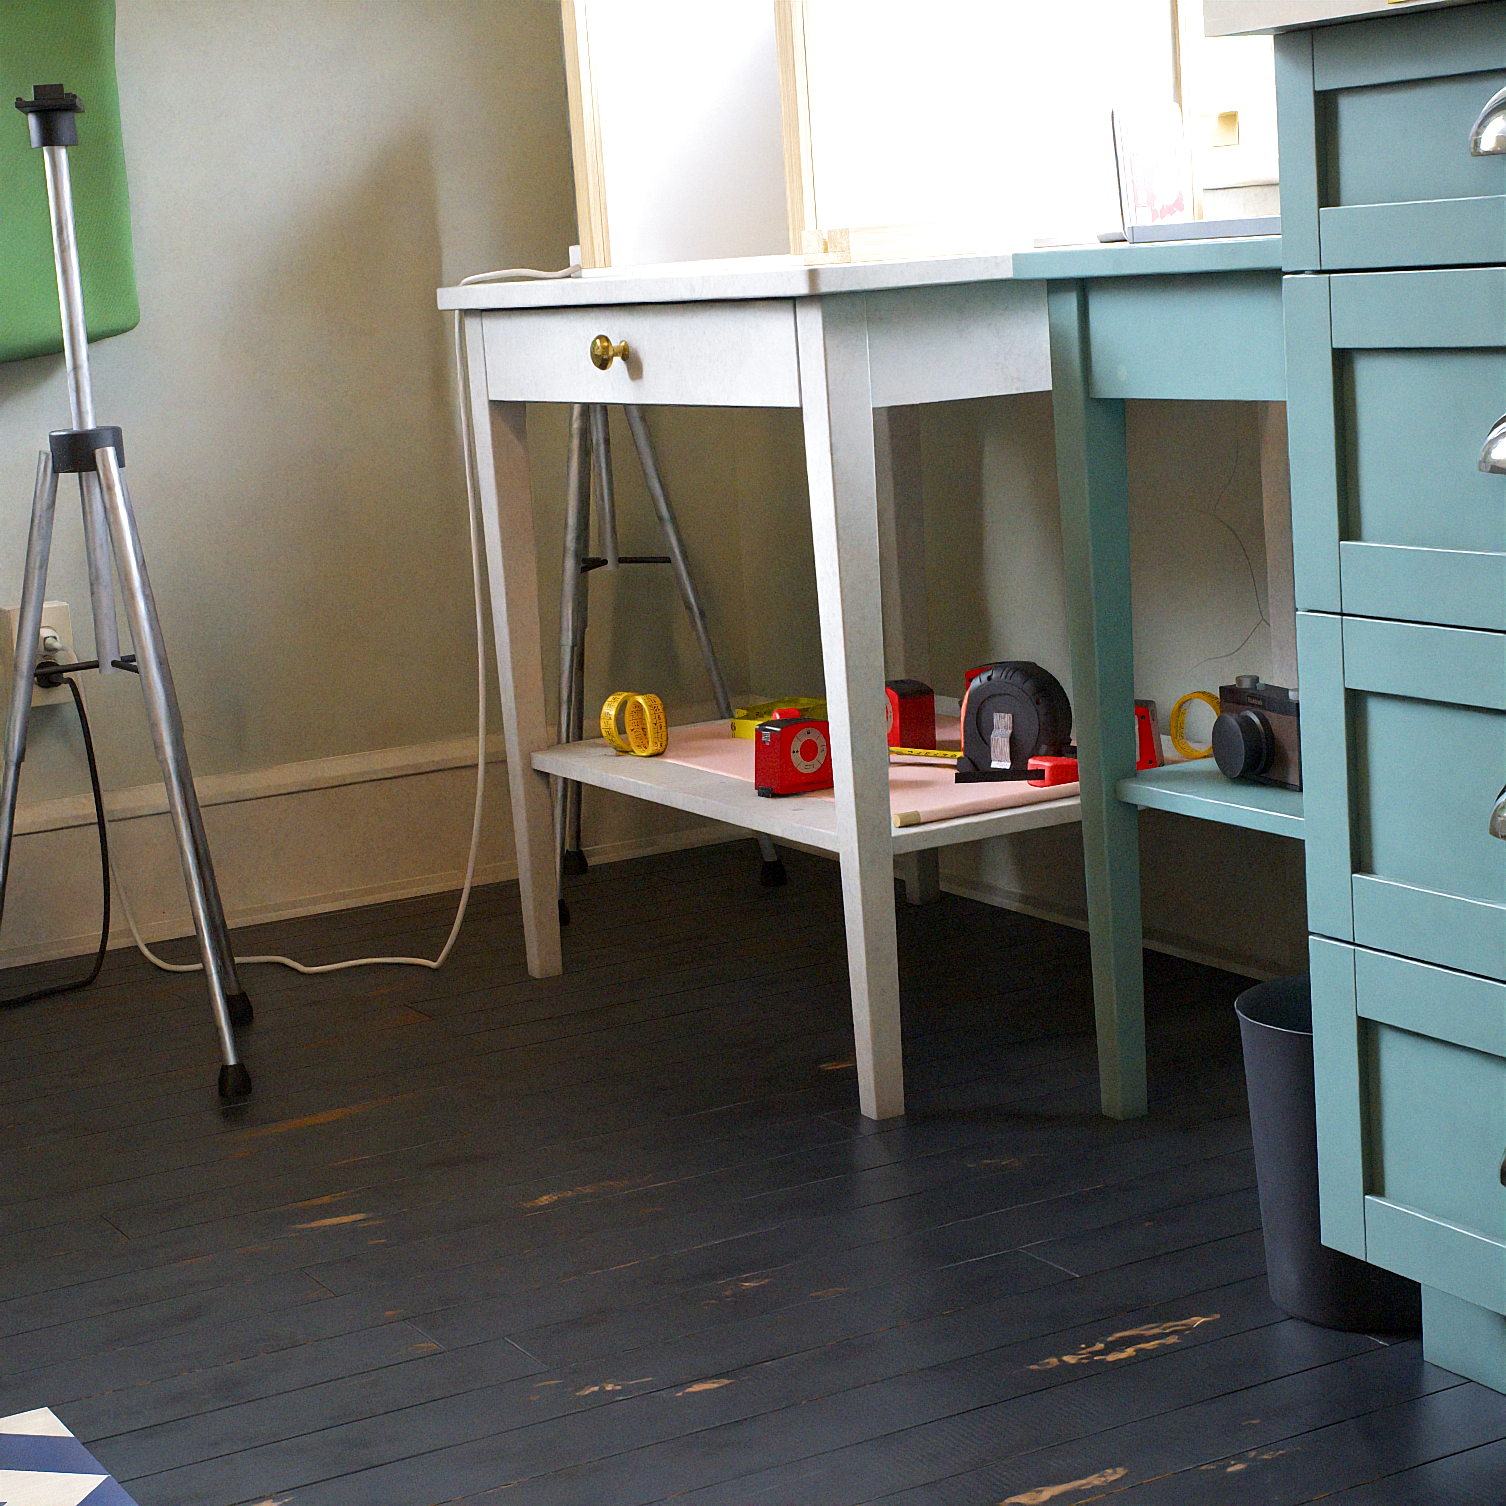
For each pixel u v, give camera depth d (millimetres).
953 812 2716
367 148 3663
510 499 3203
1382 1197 1922
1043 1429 1961
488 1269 2350
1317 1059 1951
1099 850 2587
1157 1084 2724
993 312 2638
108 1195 2613
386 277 3693
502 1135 2708
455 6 3697
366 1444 2016
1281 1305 2139
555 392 3027
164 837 3617
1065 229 2816
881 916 2648
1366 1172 1928
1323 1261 2091
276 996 3294
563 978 3284
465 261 3740
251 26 3576
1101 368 2492
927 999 3083
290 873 3700
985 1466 1911
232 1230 2491
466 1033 3077
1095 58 2811
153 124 3533
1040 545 3359
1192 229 2425
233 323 3606
